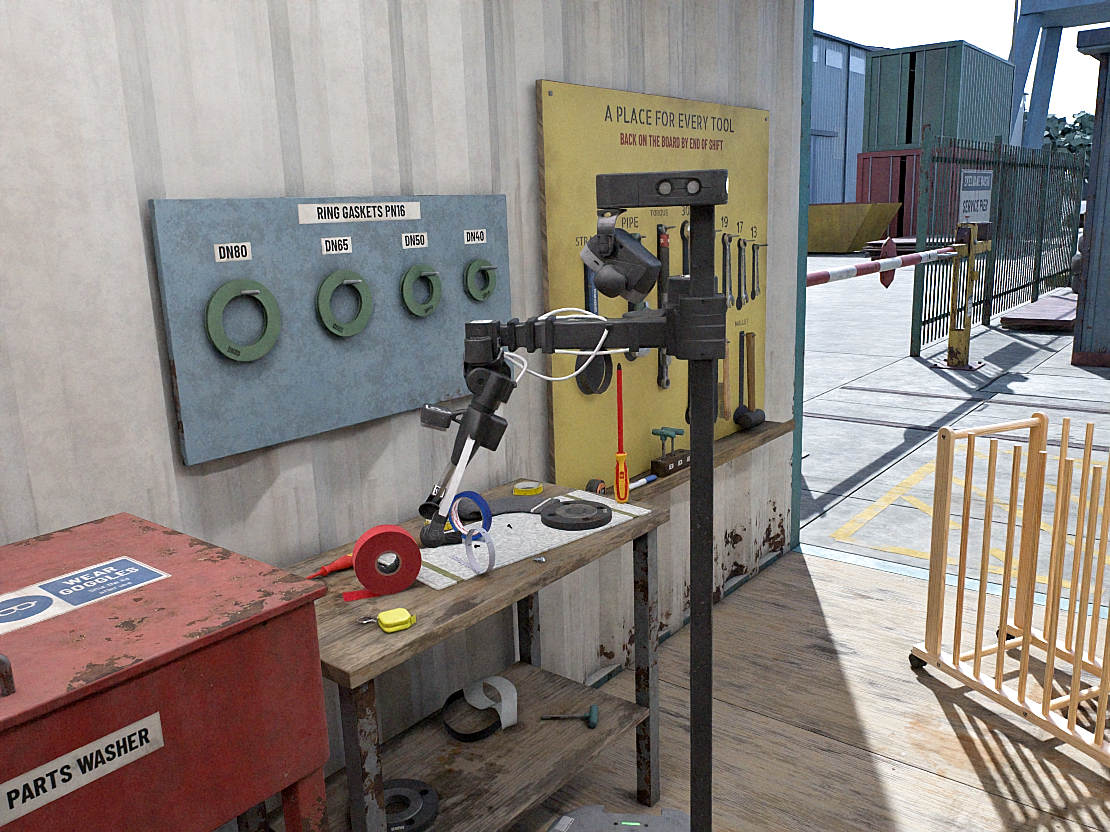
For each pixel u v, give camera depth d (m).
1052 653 2.236
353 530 1.895
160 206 1.439
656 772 2.099
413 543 1.564
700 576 1.517
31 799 0.843
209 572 1.125
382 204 1.786
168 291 1.465
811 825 2.021
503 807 1.717
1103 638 2.817
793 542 3.643
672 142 2.575
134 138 1.422
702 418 1.456
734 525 3.282
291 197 1.625
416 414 1.953
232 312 1.559
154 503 1.511
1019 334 8.969
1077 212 12.922
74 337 1.403
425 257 1.891
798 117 3.239
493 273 2.037
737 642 2.877
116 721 0.900
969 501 2.427
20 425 1.365
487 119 2.019
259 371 1.613
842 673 2.665
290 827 1.137
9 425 1.345
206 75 1.521
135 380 1.462
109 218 1.401
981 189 8.866
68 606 1.038
